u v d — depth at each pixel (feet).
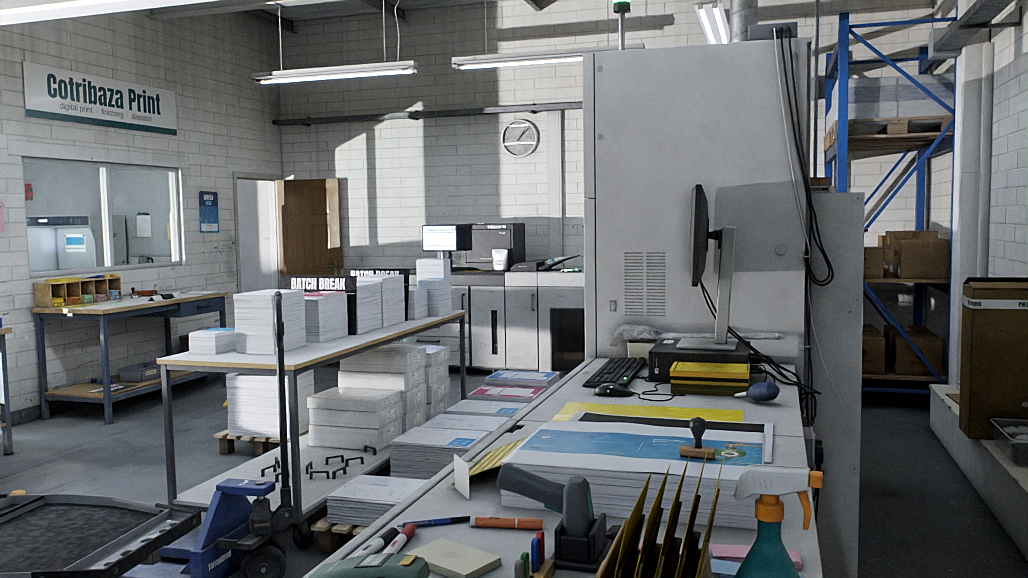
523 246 27.729
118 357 23.940
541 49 28.499
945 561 11.785
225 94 28.514
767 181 9.273
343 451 15.563
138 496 15.151
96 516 7.386
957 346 18.928
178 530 6.910
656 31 27.320
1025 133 15.642
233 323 29.065
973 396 14.383
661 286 9.724
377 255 30.961
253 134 30.076
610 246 9.854
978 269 18.411
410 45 29.898
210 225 27.802
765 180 9.278
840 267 9.416
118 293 23.029
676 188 9.573
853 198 9.314
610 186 9.795
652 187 9.652
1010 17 16.680
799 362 9.330
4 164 20.307
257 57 30.261
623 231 9.794
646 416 7.013
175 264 26.391
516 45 28.747
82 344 22.677
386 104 30.357
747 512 4.478
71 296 21.879
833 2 25.675
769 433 6.369
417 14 29.726
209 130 27.724
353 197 31.057
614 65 9.666
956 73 19.212
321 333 14.235
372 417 15.528
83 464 17.216
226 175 28.611
